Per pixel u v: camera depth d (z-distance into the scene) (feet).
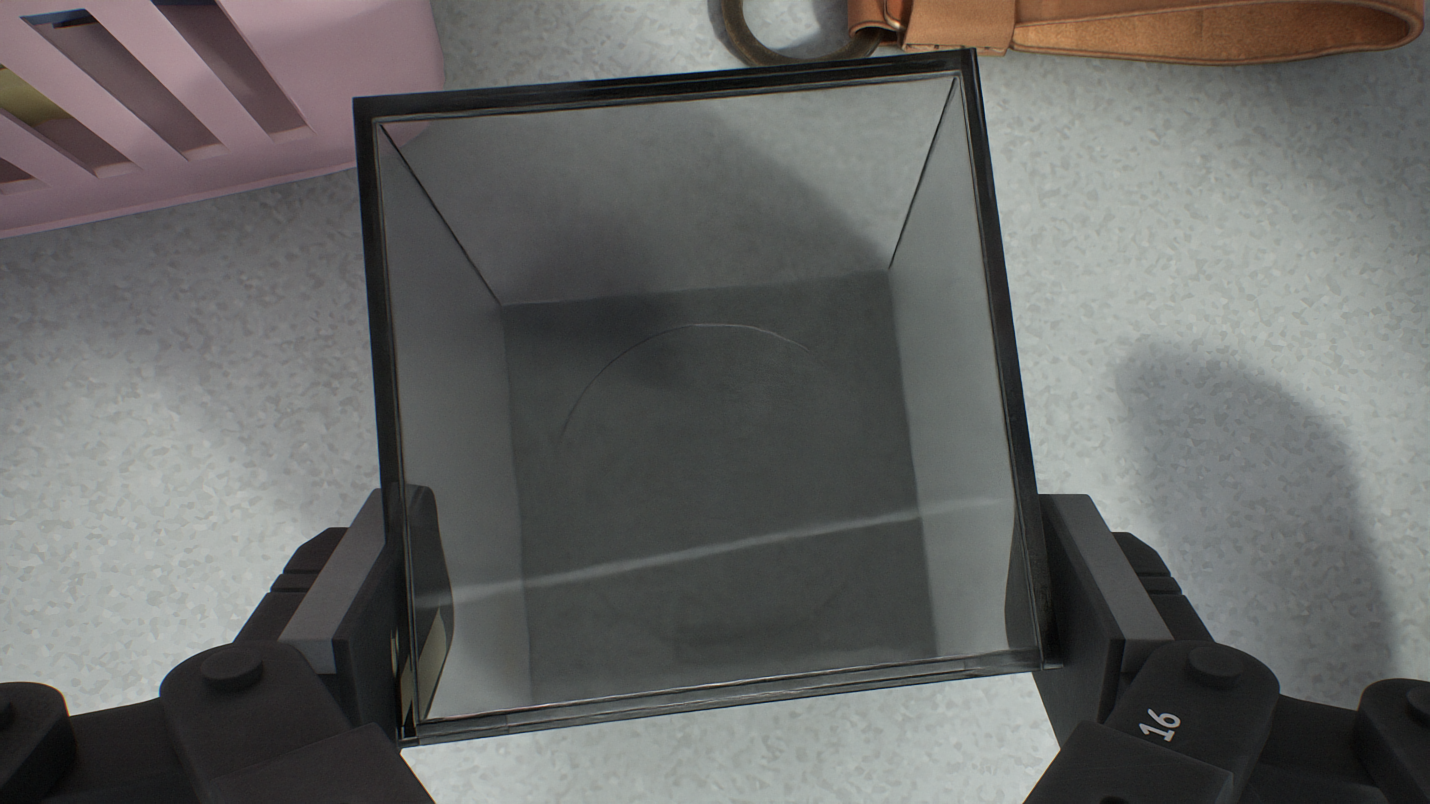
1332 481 0.737
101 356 0.710
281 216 0.728
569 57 0.752
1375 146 0.771
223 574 0.695
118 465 0.701
